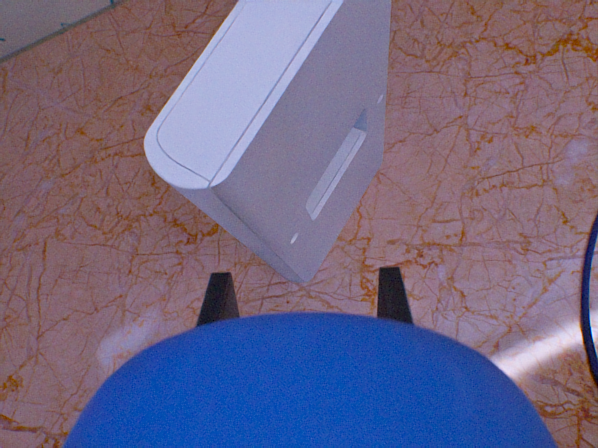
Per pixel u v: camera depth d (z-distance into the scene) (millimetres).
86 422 60
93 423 58
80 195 249
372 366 55
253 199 105
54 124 265
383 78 151
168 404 53
